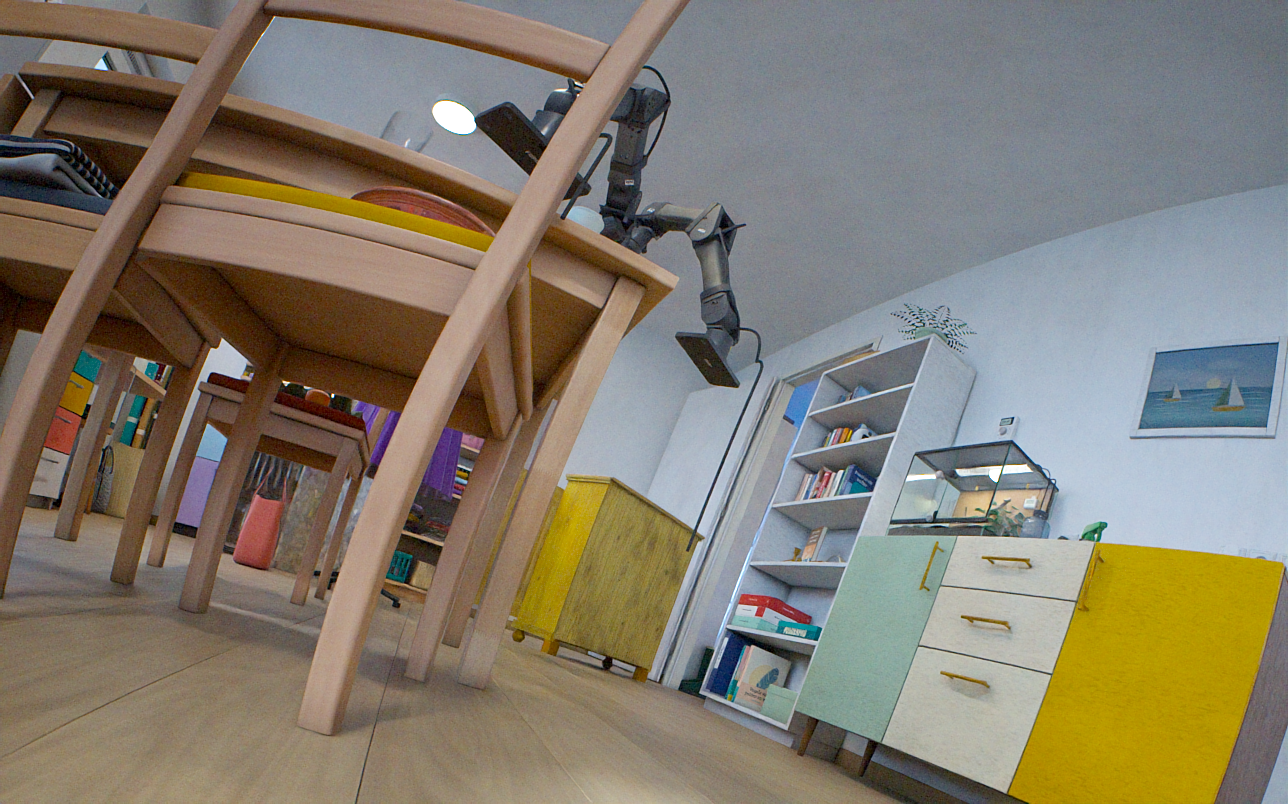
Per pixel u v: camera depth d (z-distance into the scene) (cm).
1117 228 167.3
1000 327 216.7
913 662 172.9
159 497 282.6
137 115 31.8
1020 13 93.9
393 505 39.4
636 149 79.0
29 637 30.6
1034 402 197.9
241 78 138.0
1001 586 151.2
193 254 29.1
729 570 430.5
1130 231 162.3
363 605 40.3
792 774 142.3
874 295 289.6
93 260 23.6
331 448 110.2
